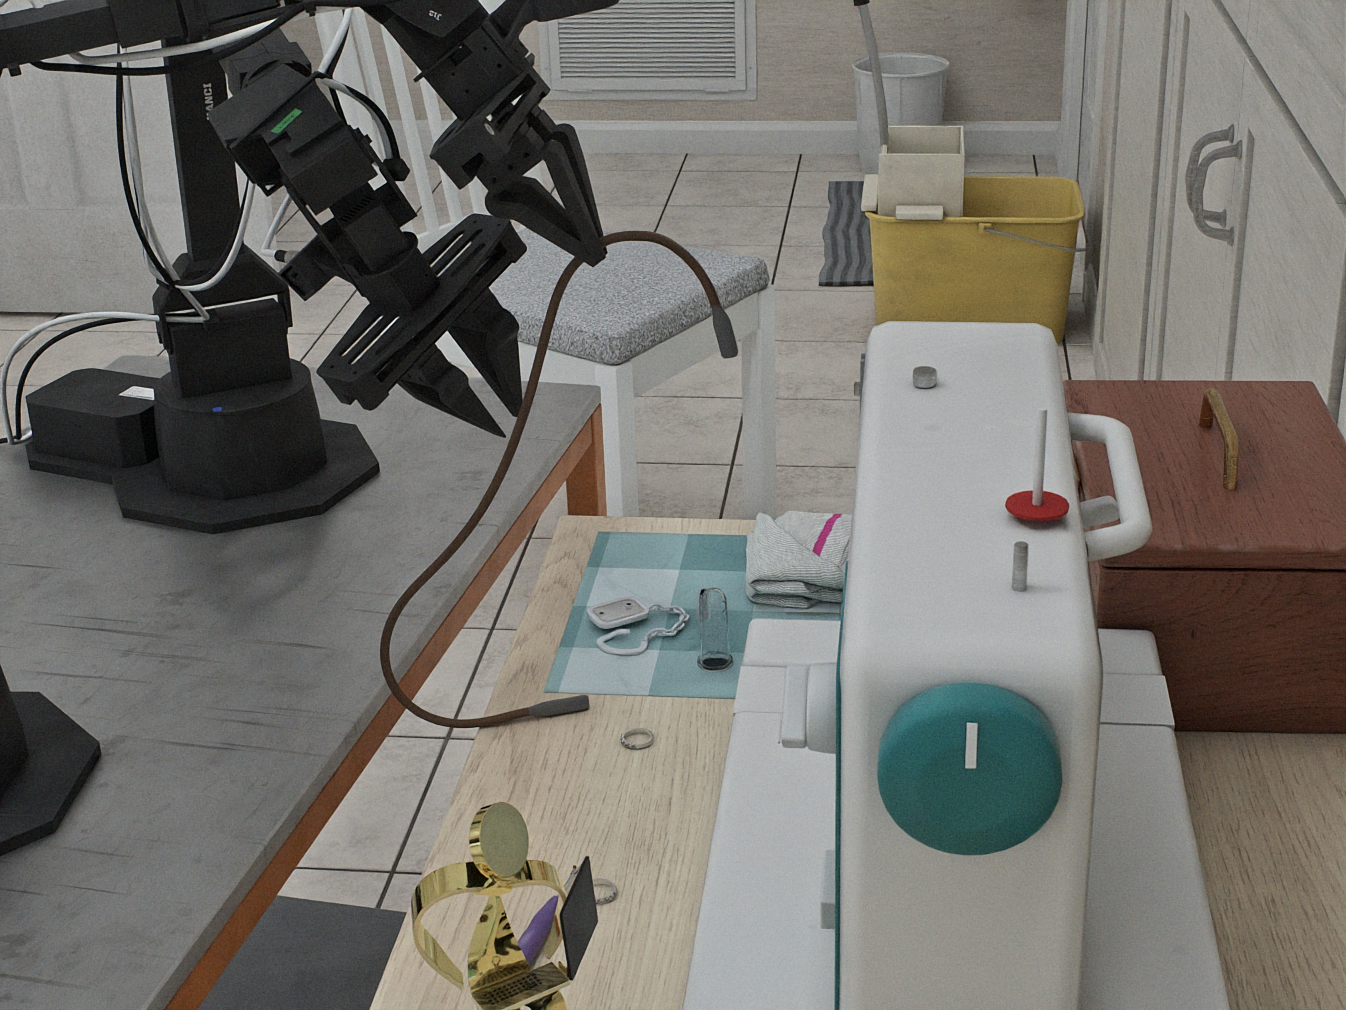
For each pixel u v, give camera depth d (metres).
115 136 4.034
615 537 1.524
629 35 5.133
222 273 1.387
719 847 1.023
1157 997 0.908
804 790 1.068
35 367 3.960
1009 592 0.819
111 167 4.063
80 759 1.219
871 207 3.840
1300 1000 1.020
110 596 1.431
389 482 1.596
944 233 3.816
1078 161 4.878
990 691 0.769
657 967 1.059
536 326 2.803
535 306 2.831
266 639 1.367
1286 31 1.851
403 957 1.072
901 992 0.849
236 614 1.401
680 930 1.087
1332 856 1.131
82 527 1.536
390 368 1.198
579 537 1.527
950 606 0.810
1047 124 5.112
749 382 3.078
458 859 1.152
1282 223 1.888
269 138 1.162
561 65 5.186
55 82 3.998
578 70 5.186
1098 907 0.970
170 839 1.155
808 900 0.981
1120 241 3.404
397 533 1.511
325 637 1.368
